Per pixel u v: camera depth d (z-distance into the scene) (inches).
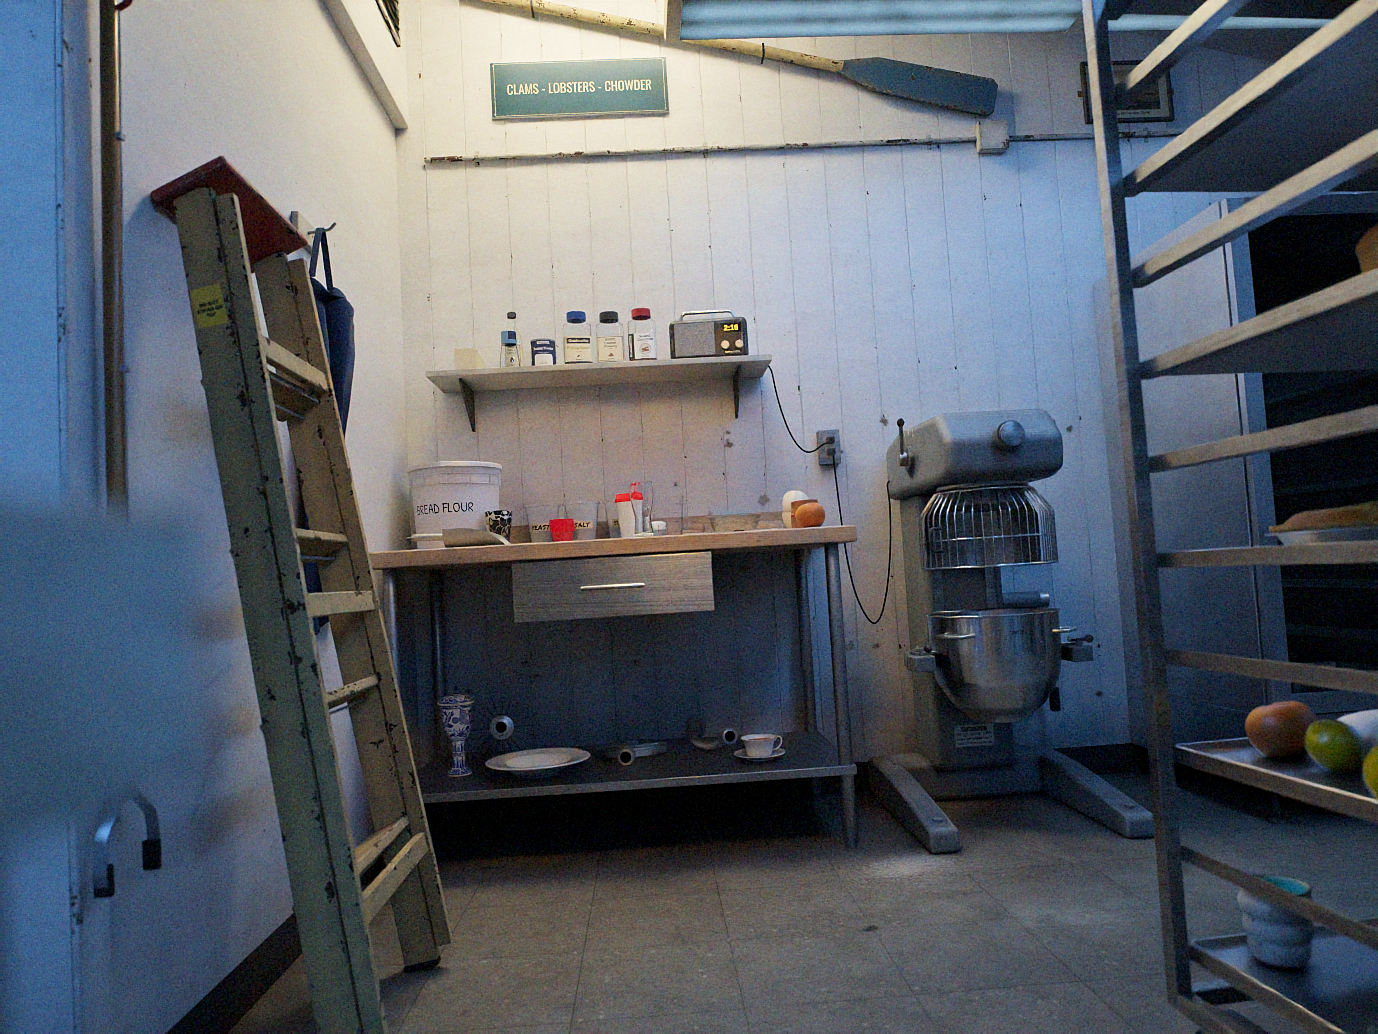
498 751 118.12
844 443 124.32
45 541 4.77
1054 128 128.09
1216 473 101.59
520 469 122.42
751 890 86.33
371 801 72.13
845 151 126.68
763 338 124.67
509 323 123.41
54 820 4.71
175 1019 56.75
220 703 65.31
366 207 108.78
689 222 125.21
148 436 57.67
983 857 91.81
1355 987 44.97
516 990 67.76
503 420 122.61
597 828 111.17
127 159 56.84
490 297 123.51
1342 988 44.96
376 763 72.19
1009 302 126.35
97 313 52.82
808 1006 62.66
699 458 123.36
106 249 51.82
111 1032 49.37
